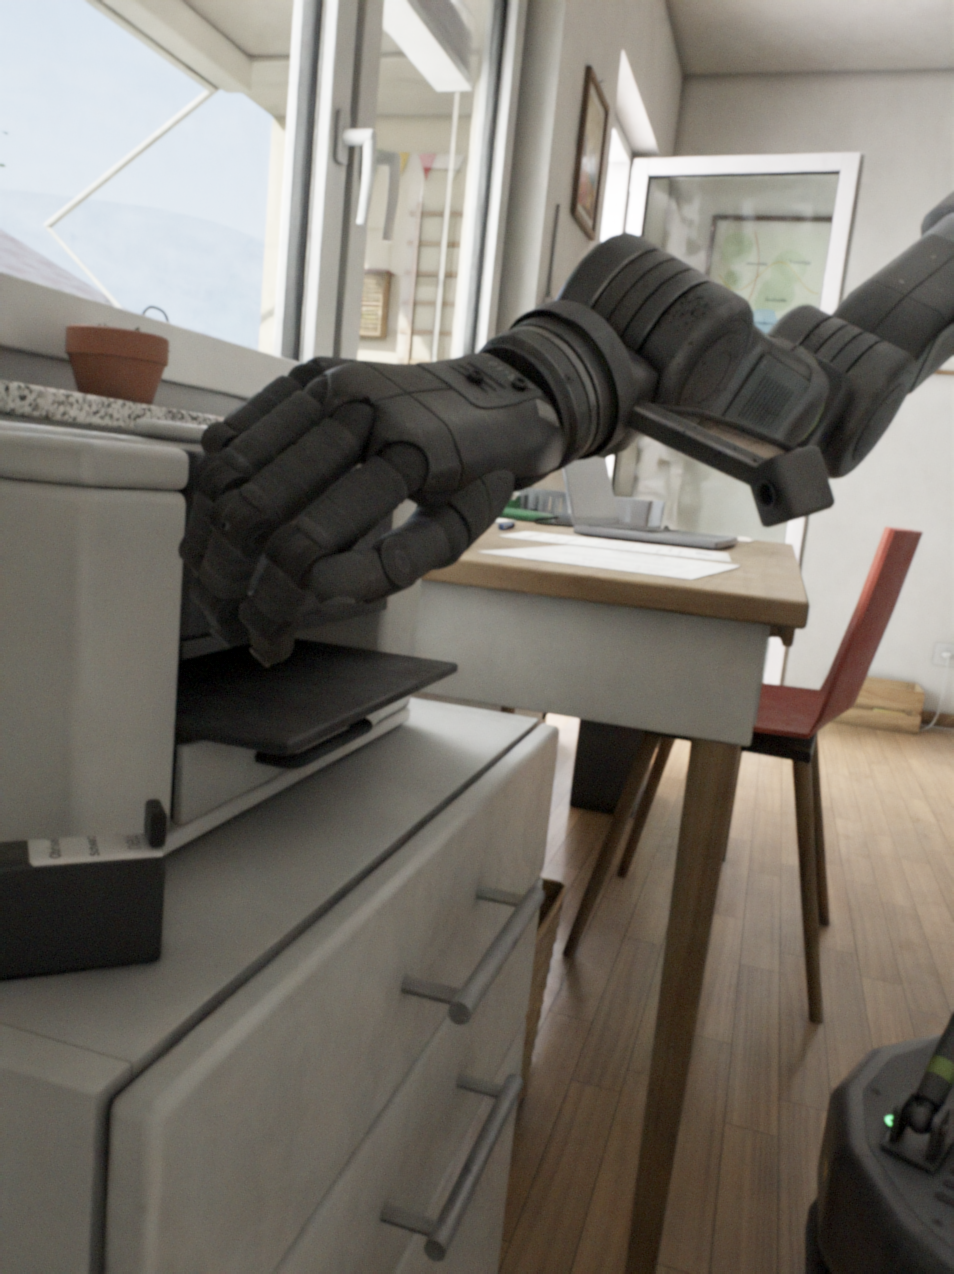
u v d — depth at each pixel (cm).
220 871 45.7
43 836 39.9
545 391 38.4
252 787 52.5
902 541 155.0
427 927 52.7
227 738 44.7
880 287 72.1
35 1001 33.7
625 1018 156.0
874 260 393.0
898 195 387.7
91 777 39.7
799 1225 114.4
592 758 253.9
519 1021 82.2
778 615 80.3
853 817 272.7
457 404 34.3
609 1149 124.4
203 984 35.9
